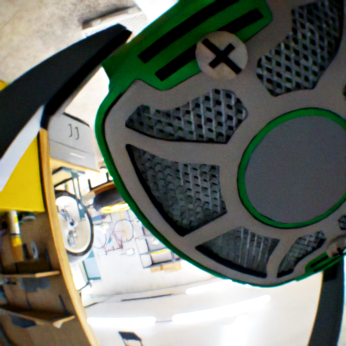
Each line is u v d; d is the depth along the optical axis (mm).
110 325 3574
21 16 907
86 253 1873
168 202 58
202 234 57
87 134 2246
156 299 5254
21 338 1460
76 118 2192
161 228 57
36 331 1378
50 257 1385
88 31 1278
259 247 65
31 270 1445
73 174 1914
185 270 6364
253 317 2538
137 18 1317
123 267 6992
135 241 6332
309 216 51
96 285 7218
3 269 1599
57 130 1833
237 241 61
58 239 1423
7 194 1167
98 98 2023
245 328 2276
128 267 6938
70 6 1031
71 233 5491
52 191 1539
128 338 2451
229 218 53
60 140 1836
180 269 6191
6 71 1255
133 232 6778
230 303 3482
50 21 1070
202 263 63
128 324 3536
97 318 4159
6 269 1579
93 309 5087
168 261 6549
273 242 59
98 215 7187
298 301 2420
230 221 54
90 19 1194
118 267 7049
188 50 141
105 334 3058
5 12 795
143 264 6796
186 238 58
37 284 1408
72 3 1015
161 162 50
